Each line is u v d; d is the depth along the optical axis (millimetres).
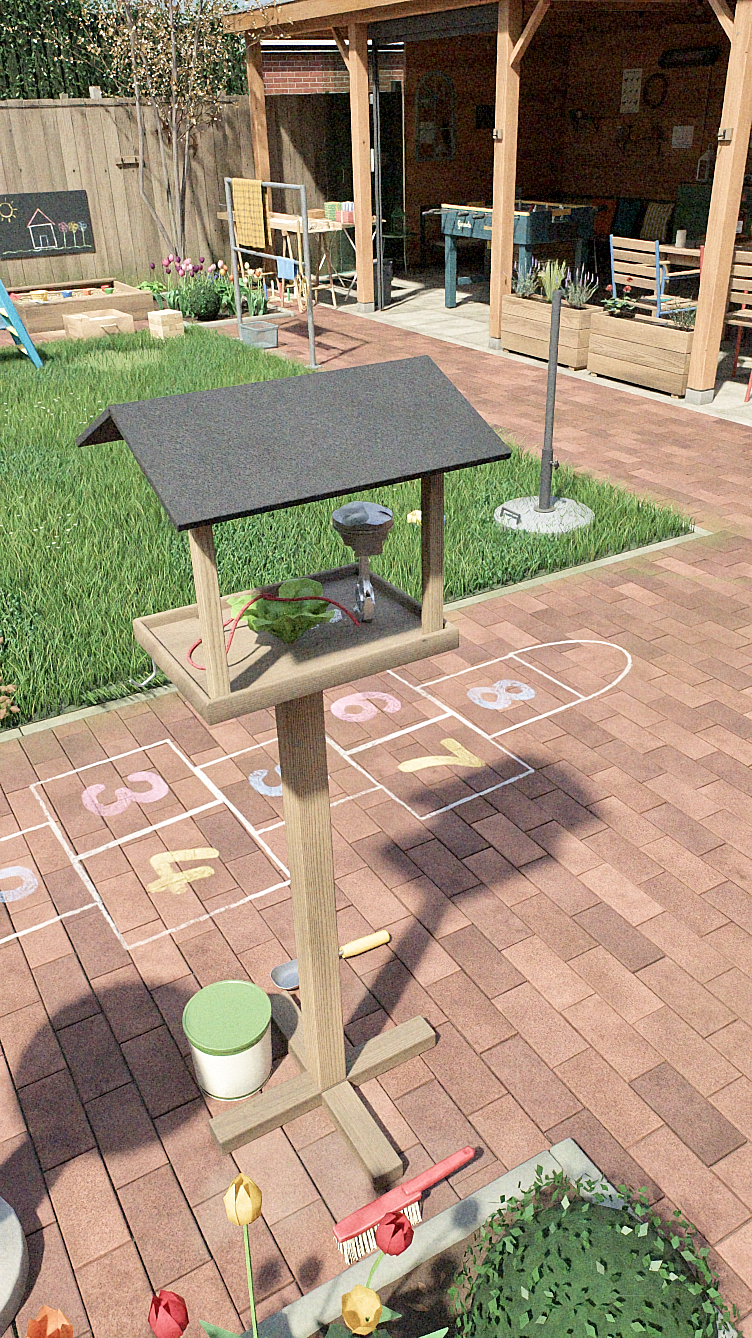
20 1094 2023
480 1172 1844
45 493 5159
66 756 3082
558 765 2963
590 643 3625
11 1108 1995
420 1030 2078
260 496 1160
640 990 2208
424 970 2276
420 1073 2035
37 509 4822
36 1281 1700
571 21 9533
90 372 7521
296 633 1466
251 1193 1263
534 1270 1298
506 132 7255
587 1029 2119
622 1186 1436
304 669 1418
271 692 1352
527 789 2863
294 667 1424
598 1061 2048
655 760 2973
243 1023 1957
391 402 1323
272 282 10414
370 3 7933
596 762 2971
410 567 4269
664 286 7350
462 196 12092
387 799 2842
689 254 7109
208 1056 1926
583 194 12448
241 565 4215
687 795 2817
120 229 10350
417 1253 1676
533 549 4237
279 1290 1683
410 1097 1987
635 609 3856
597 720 3173
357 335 8676
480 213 8848
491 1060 2057
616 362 6888
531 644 3635
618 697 3292
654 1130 1916
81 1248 1746
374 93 8764
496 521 4592
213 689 1323
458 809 2792
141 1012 2196
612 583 4070
